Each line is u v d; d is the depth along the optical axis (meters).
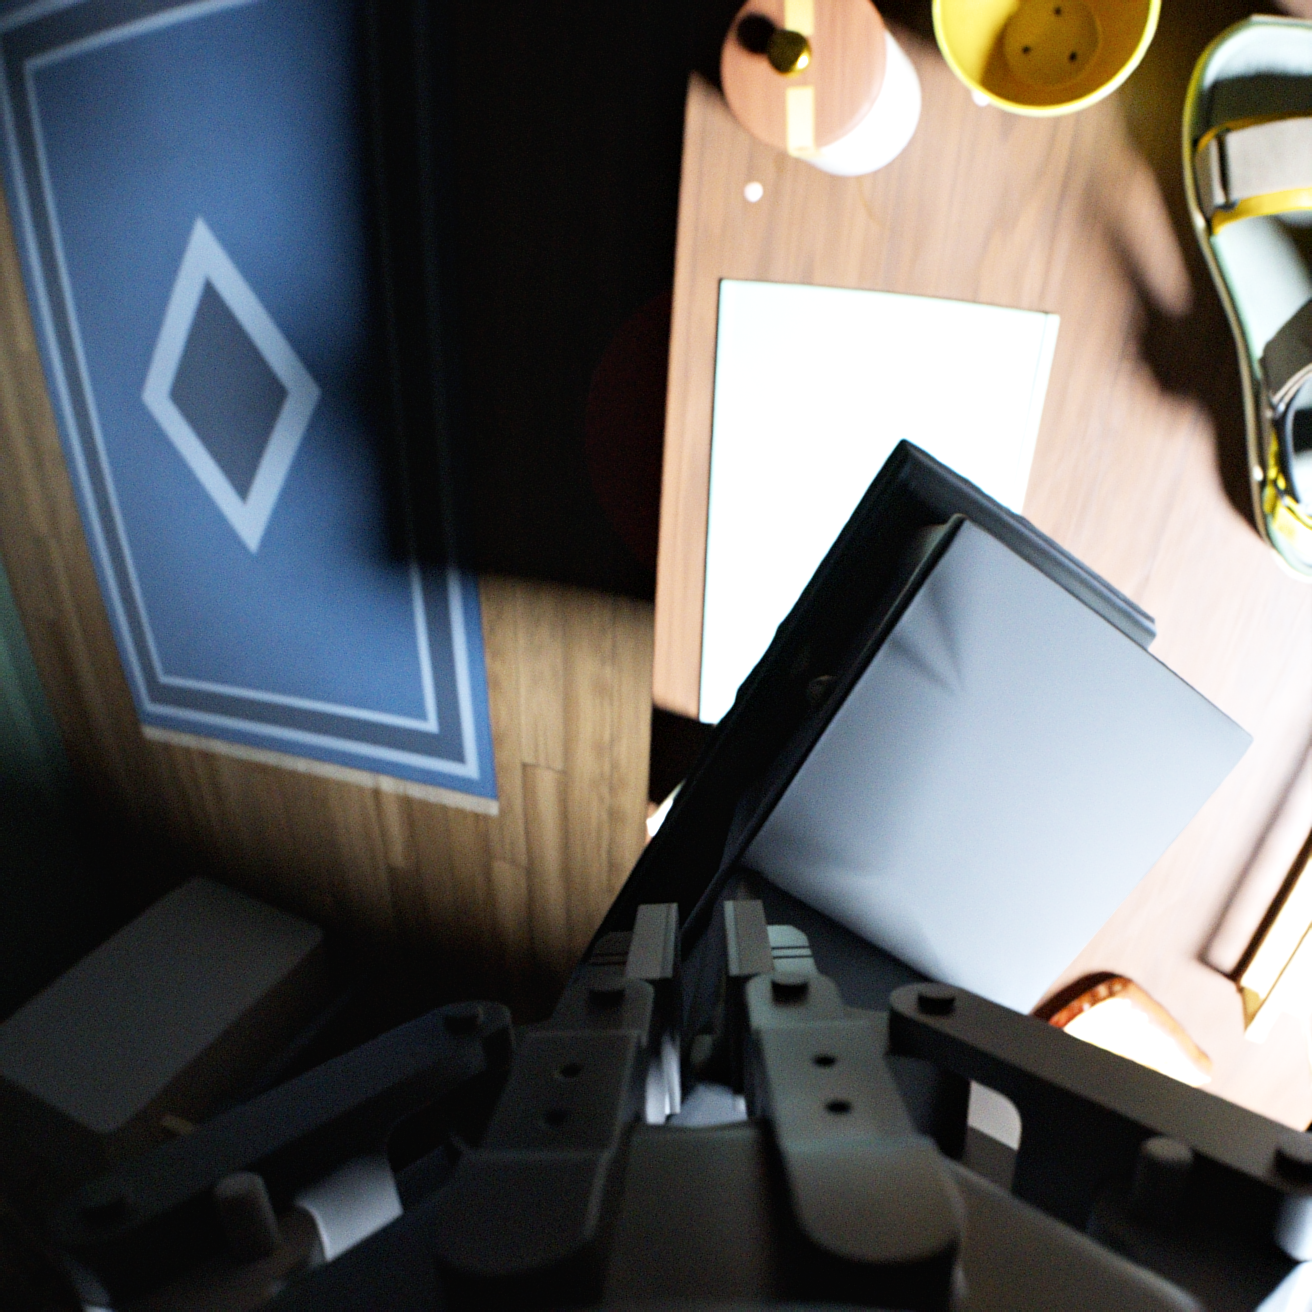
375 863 2.268
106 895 2.781
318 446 1.554
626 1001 0.116
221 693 2.066
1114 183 0.372
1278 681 0.509
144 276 1.402
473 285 1.278
